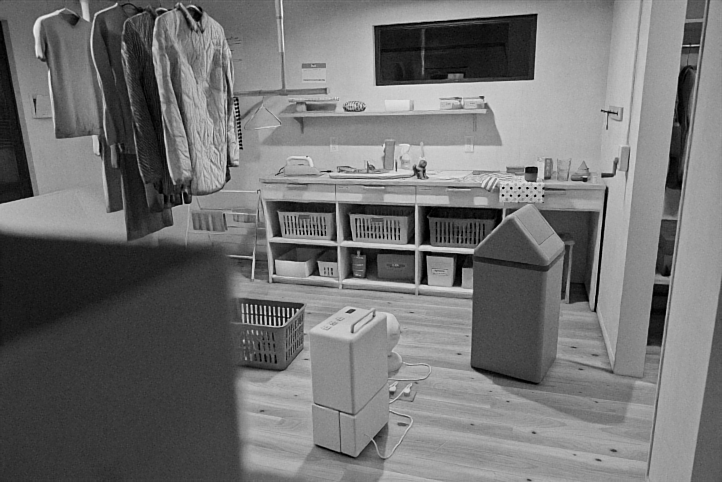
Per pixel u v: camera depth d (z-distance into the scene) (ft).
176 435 0.609
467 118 13.197
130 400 0.535
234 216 15.001
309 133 14.580
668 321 5.810
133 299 0.530
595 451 7.069
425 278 13.431
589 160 12.581
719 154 4.499
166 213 10.557
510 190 11.368
